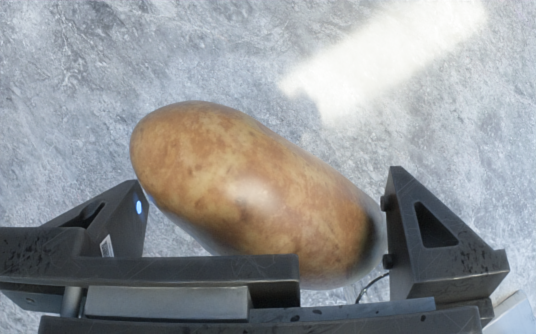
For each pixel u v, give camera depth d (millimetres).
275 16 340
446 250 126
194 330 93
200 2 337
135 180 156
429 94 354
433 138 363
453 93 353
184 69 350
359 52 346
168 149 133
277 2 337
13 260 107
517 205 378
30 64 348
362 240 150
